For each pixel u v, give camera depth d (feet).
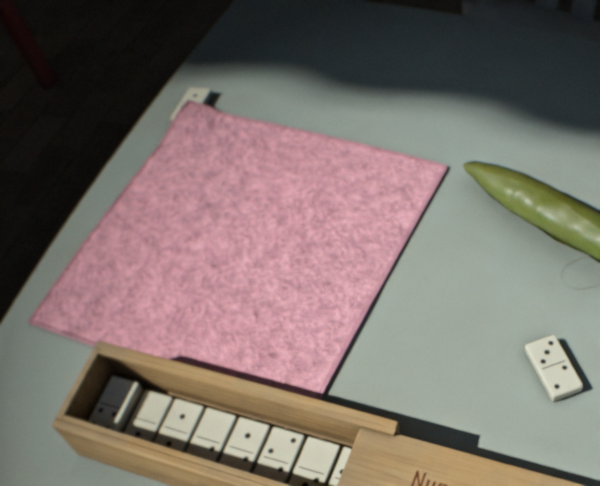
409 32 2.542
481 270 2.089
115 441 1.712
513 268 2.091
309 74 2.452
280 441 1.830
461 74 2.438
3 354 2.003
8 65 6.337
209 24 6.418
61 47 6.399
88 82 6.138
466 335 2.002
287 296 2.050
